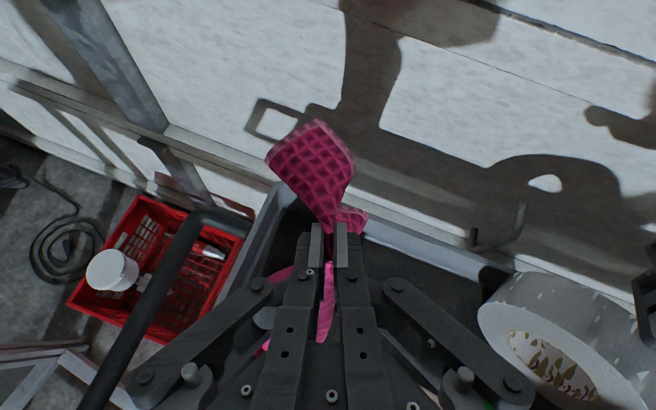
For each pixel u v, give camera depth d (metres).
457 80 0.336
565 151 0.367
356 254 0.159
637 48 0.224
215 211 0.363
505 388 0.098
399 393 0.099
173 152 0.736
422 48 0.318
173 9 0.392
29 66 0.685
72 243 1.151
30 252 1.131
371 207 0.658
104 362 0.303
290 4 0.328
